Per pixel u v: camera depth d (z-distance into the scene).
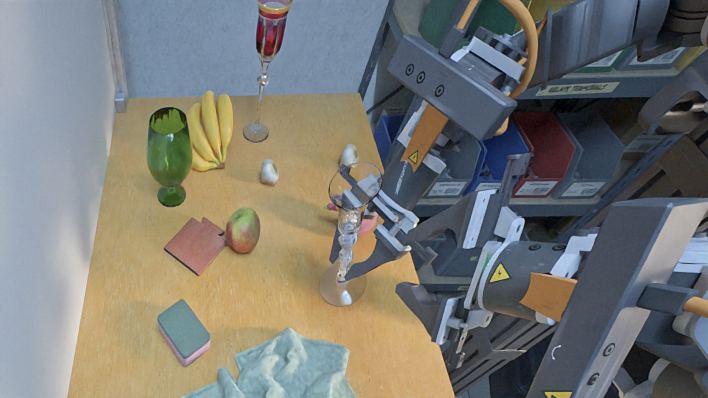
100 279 0.668
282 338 0.552
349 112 0.849
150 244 0.700
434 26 0.951
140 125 0.861
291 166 0.778
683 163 0.357
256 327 0.611
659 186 0.376
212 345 0.600
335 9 1.152
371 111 1.380
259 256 0.676
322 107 0.862
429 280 1.533
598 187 1.158
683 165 0.357
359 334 0.597
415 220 0.413
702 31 0.344
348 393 0.550
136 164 0.801
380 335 0.595
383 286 0.636
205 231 0.696
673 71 0.890
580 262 0.266
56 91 0.510
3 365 0.378
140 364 0.590
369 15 1.161
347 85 1.326
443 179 1.165
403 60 0.332
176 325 0.580
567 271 0.262
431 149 0.385
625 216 0.190
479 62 0.335
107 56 0.794
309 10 1.157
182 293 0.647
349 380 0.564
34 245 0.447
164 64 1.296
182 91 1.365
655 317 0.223
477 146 1.138
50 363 0.502
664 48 0.381
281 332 0.585
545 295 0.264
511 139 1.177
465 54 0.341
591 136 1.194
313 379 0.560
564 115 1.190
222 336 0.606
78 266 0.617
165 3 1.157
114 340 0.611
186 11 1.172
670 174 0.367
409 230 0.380
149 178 0.780
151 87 1.359
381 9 1.148
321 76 1.306
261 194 0.746
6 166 0.379
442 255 1.494
